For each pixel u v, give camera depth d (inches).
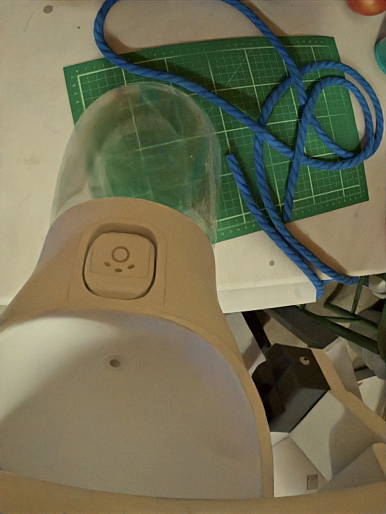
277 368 3.39
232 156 16.00
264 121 16.08
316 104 17.00
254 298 19.01
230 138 16.28
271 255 17.97
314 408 3.11
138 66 14.27
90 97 14.42
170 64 14.96
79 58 14.00
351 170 18.18
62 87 14.10
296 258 17.70
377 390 64.86
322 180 17.83
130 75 14.64
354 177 18.30
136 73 14.43
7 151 14.03
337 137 17.63
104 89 14.50
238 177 16.28
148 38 14.55
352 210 18.74
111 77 14.46
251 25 15.52
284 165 17.17
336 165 17.26
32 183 14.60
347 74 17.24
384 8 14.87
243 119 15.47
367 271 19.83
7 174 14.23
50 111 14.19
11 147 14.05
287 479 21.10
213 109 15.83
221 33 15.27
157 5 14.28
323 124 17.30
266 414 3.28
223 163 16.42
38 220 14.96
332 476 2.90
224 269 17.48
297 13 15.91
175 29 14.74
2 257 14.81
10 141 13.98
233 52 15.51
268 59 15.97
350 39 16.90
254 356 43.14
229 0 14.63
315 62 16.19
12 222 14.67
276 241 17.39
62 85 14.08
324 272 18.52
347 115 17.55
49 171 14.69
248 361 43.07
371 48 17.32
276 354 3.46
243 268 17.72
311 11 16.06
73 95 14.22
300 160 16.39
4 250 14.78
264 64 15.97
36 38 13.27
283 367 3.34
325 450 2.99
